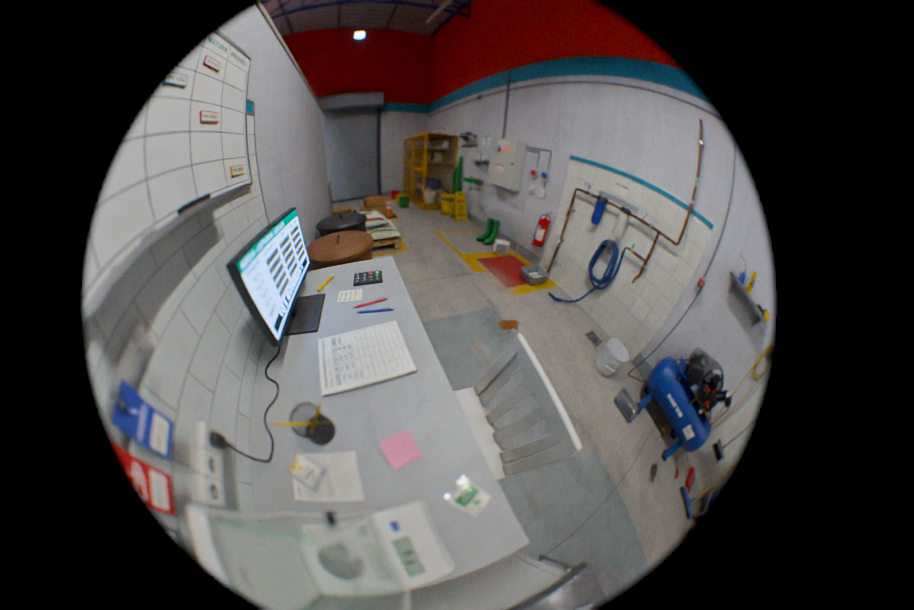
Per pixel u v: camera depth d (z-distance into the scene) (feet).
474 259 8.733
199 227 0.837
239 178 1.302
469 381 4.323
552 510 1.910
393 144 15.731
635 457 2.128
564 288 7.313
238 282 1.047
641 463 1.910
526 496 2.278
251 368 1.519
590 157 4.262
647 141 1.936
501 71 5.247
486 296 6.731
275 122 1.862
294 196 3.600
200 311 0.887
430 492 1.024
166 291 0.507
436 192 15.060
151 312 0.354
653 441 2.195
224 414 0.872
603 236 5.011
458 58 7.003
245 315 1.615
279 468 0.949
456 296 6.642
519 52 3.517
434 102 12.478
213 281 1.093
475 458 1.233
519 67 4.251
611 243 4.434
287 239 1.871
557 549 1.132
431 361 1.936
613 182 3.882
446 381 1.773
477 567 0.495
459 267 8.100
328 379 1.646
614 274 4.769
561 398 3.868
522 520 1.892
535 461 1.421
